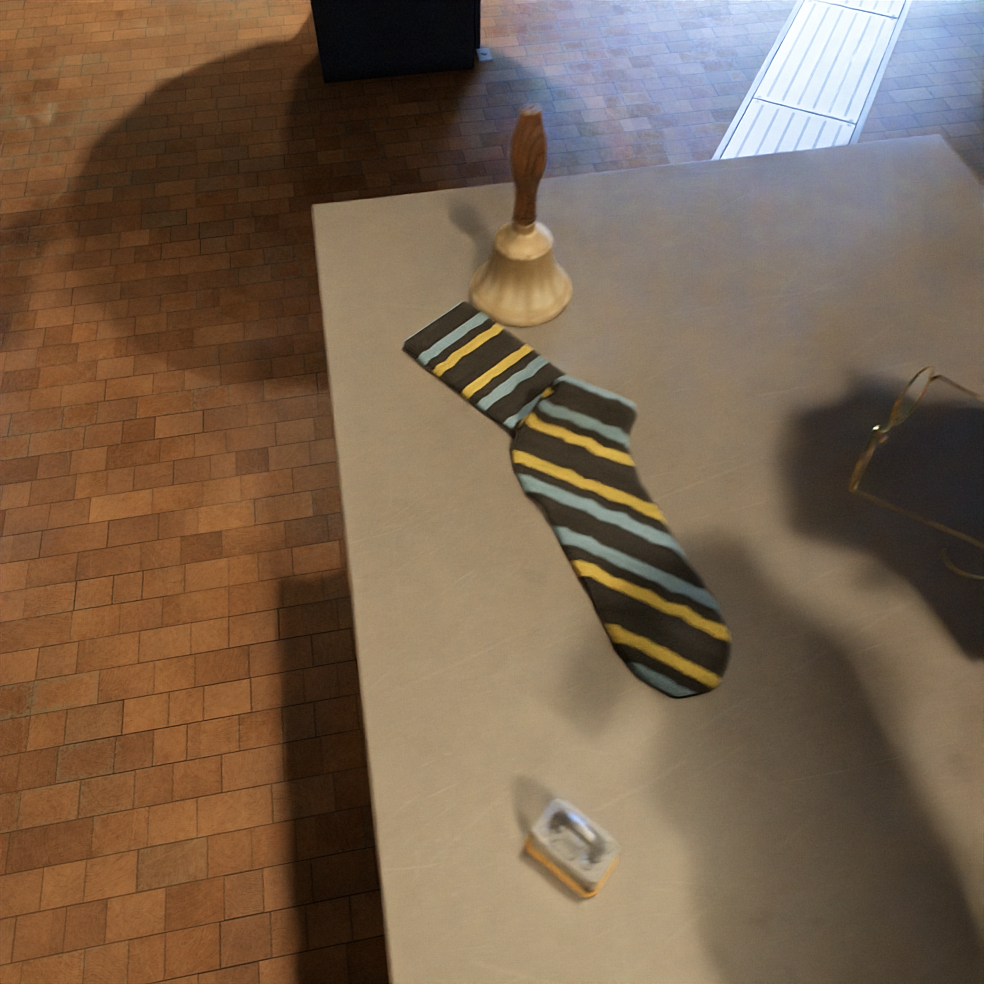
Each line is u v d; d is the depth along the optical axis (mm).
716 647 493
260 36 2304
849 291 674
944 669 495
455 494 563
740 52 2269
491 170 1974
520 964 409
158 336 1669
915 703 483
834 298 670
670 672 484
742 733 473
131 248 1815
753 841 441
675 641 495
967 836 443
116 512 1437
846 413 604
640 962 410
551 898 425
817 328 651
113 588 1356
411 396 611
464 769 461
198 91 2153
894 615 514
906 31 2333
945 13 2389
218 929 1082
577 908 423
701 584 516
